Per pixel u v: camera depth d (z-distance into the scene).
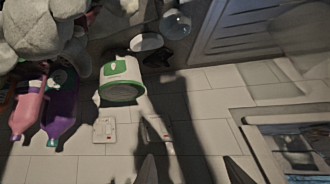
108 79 0.404
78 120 0.575
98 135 0.512
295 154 0.509
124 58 0.433
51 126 0.422
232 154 0.401
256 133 0.405
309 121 0.382
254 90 0.470
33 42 0.163
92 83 0.653
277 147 0.528
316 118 0.379
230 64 0.531
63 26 0.168
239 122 0.441
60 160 0.512
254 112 0.445
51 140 0.412
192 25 0.381
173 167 0.419
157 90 0.556
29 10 0.154
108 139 0.496
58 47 0.182
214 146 0.420
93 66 0.550
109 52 0.461
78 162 0.493
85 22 0.227
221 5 0.329
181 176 0.404
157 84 0.569
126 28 0.389
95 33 0.405
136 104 0.548
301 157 0.501
